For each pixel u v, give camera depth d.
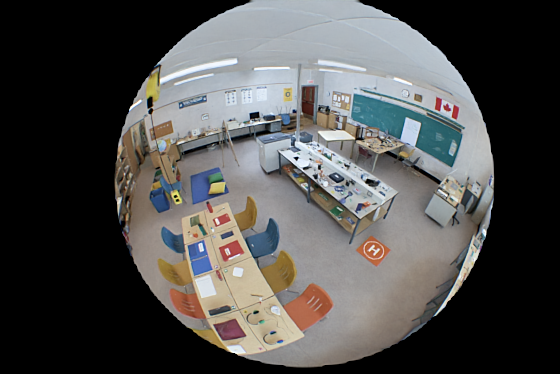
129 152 3.678
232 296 1.509
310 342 1.518
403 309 1.795
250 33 0.666
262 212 3.586
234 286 1.617
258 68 4.317
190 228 2.233
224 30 0.493
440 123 3.999
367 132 6.098
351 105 6.937
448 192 3.118
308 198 3.803
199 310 1.401
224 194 4.003
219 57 1.345
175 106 4.663
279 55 1.861
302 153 4.249
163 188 3.069
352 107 6.920
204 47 0.722
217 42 0.689
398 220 3.448
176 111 4.791
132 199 3.410
